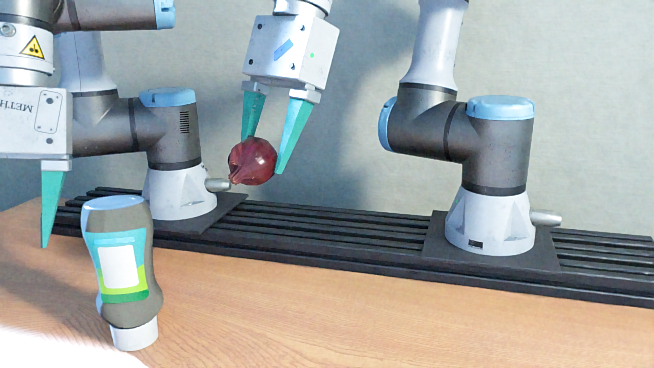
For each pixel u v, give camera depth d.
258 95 0.567
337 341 0.600
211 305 0.679
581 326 0.620
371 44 0.962
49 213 0.519
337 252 0.755
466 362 0.560
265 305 0.677
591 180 0.926
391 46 0.953
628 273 0.669
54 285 0.737
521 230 0.708
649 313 0.644
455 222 0.745
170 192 0.836
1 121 0.490
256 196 1.140
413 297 0.690
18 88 0.493
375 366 0.557
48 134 0.503
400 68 0.961
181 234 0.827
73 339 0.613
